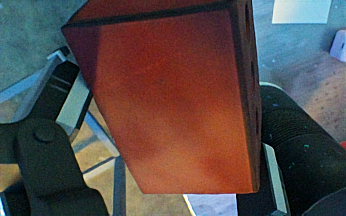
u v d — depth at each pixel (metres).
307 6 0.369
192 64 0.093
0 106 1.168
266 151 0.146
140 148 0.119
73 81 0.108
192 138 0.112
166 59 0.093
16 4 1.031
